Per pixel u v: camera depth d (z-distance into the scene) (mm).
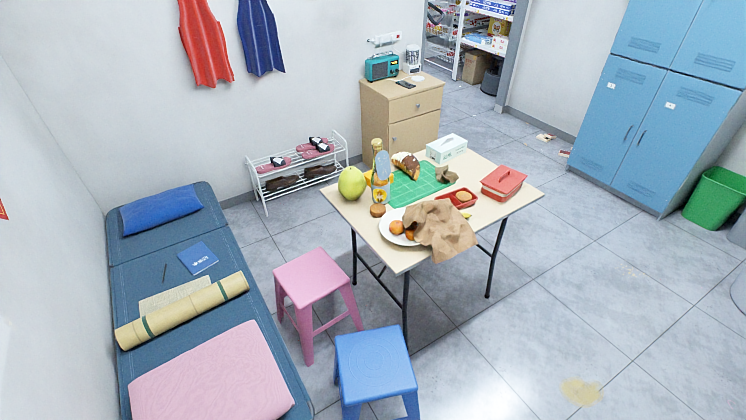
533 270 2207
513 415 1588
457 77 4632
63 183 1789
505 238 2419
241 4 2004
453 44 5303
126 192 2273
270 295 2103
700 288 2080
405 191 1641
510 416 1585
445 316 1975
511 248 2349
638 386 1670
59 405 1032
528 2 3157
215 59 2090
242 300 1704
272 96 2427
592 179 2868
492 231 2473
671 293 2058
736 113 2066
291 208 2700
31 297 1114
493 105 3983
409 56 2767
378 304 2042
